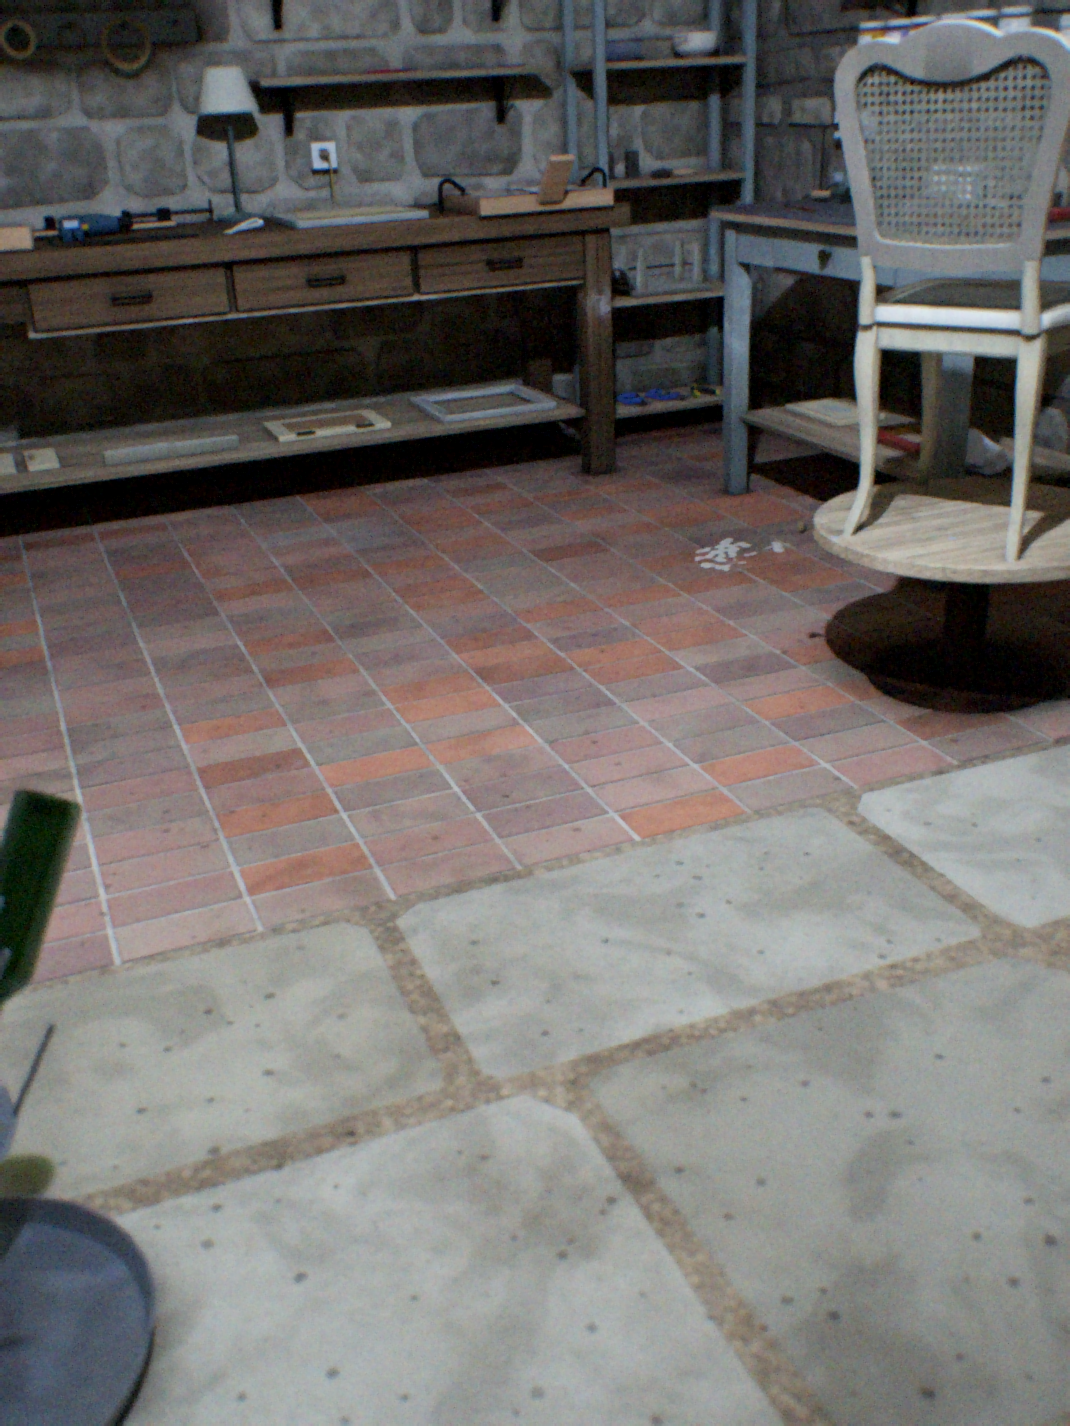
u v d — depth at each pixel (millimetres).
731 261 4277
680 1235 1648
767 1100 1856
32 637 3645
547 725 2984
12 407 4746
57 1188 1769
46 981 2198
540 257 4532
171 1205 1732
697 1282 1583
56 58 4435
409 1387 1471
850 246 3711
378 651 3431
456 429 4674
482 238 4405
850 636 3370
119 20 4392
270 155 4755
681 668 3241
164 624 3690
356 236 4263
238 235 4140
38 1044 2045
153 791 2787
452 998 2100
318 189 4864
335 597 3819
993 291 2851
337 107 4791
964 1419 1404
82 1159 1816
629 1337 1516
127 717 3132
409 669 3315
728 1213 1675
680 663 3273
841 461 4899
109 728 3081
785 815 2571
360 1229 1680
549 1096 1887
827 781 2686
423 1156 1790
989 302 2721
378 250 4338
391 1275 1612
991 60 2365
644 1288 1576
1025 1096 1839
